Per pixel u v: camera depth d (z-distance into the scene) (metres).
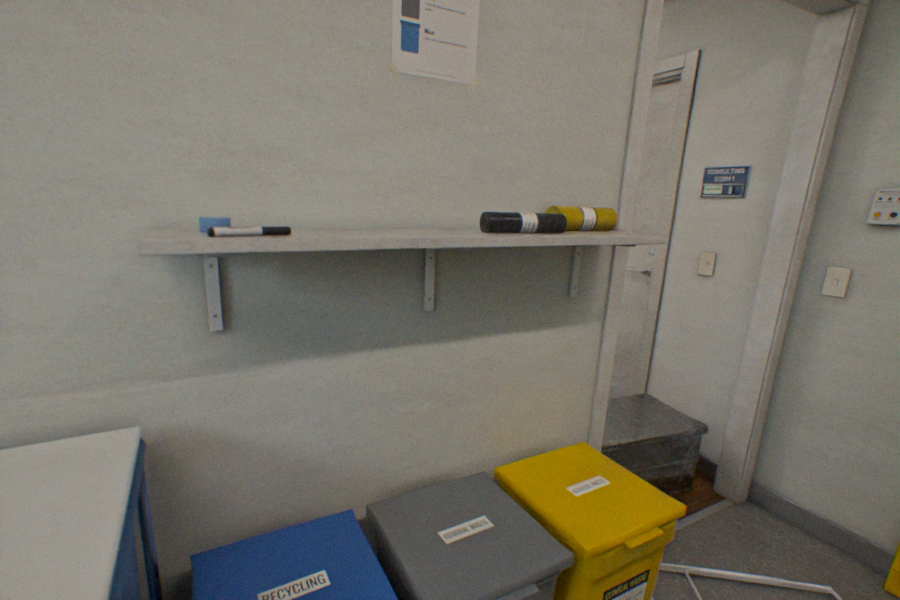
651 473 2.152
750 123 2.085
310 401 1.052
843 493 1.901
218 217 0.823
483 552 0.995
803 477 2.018
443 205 1.095
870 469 1.819
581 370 1.459
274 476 1.053
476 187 1.126
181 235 0.732
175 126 0.809
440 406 1.230
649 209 2.638
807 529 2.016
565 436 1.498
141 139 0.791
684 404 2.484
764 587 1.714
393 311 1.099
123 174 0.791
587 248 1.348
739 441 2.146
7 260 0.747
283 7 0.845
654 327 2.594
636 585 1.173
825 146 1.800
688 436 2.153
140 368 0.872
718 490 2.255
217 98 0.829
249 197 0.893
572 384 1.455
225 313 0.922
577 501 1.178
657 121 2.547
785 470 2.077
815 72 1.786
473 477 1.265
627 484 1.257
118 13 0.740
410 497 1.170
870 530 1.839
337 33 0.898
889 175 1.701
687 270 2.407
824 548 1.928
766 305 1.997
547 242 0.997
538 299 1.304
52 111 0.730
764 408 2.080
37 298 0.775
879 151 1.720
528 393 1.372
